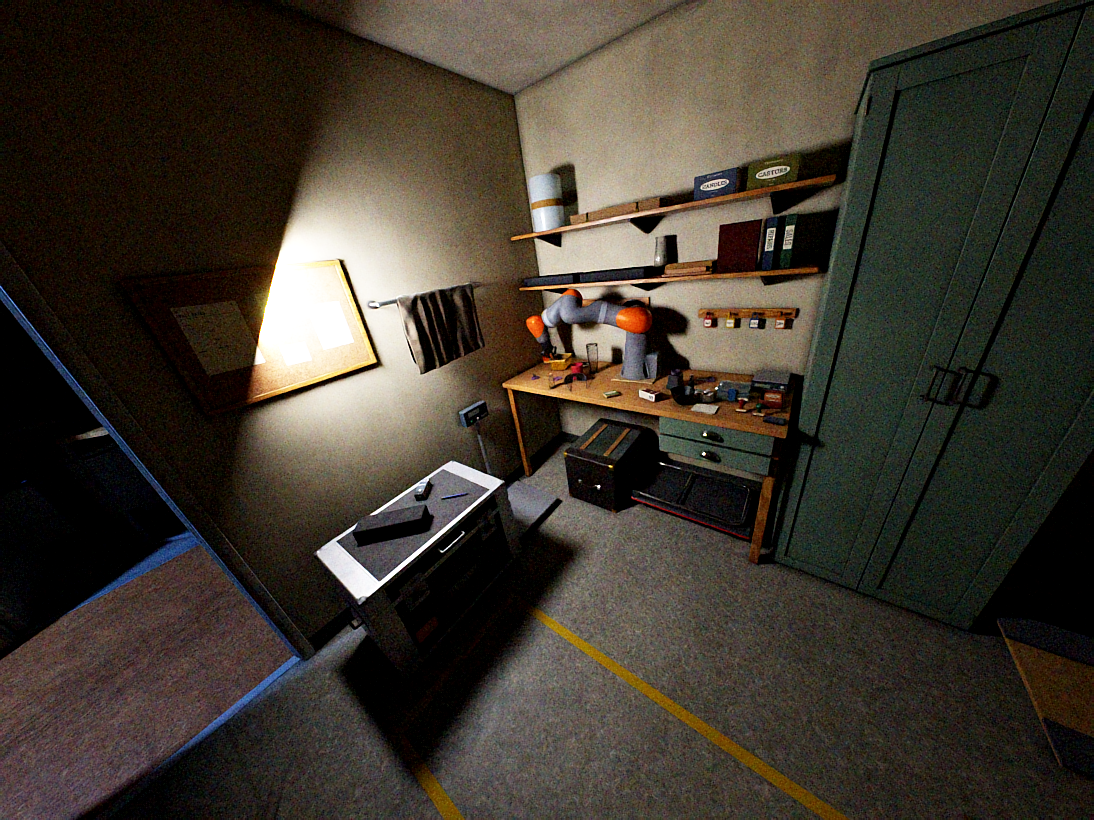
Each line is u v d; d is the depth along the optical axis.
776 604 1.524
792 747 1.094
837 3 1.190
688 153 1.648
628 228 1.974
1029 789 0.936
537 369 2.505
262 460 1.325
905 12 1.112
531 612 1.647
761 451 1.440
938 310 1.004
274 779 1.188
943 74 0.823
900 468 1.220
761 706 1.202
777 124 1.417
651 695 1.278
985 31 0.758
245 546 1.321
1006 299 0.911
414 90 1.572
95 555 2.458
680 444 1.672
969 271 0.931
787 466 1.676
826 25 1.226
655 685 1.306
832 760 1.053
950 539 1.222
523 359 2.507
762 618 1.478
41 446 2.837
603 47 1.672
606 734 1.191
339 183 1.389
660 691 1.286
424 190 1.689
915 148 0.903
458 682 1.406
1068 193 0.789
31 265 0.859
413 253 1.695
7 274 0.827
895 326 1.077
